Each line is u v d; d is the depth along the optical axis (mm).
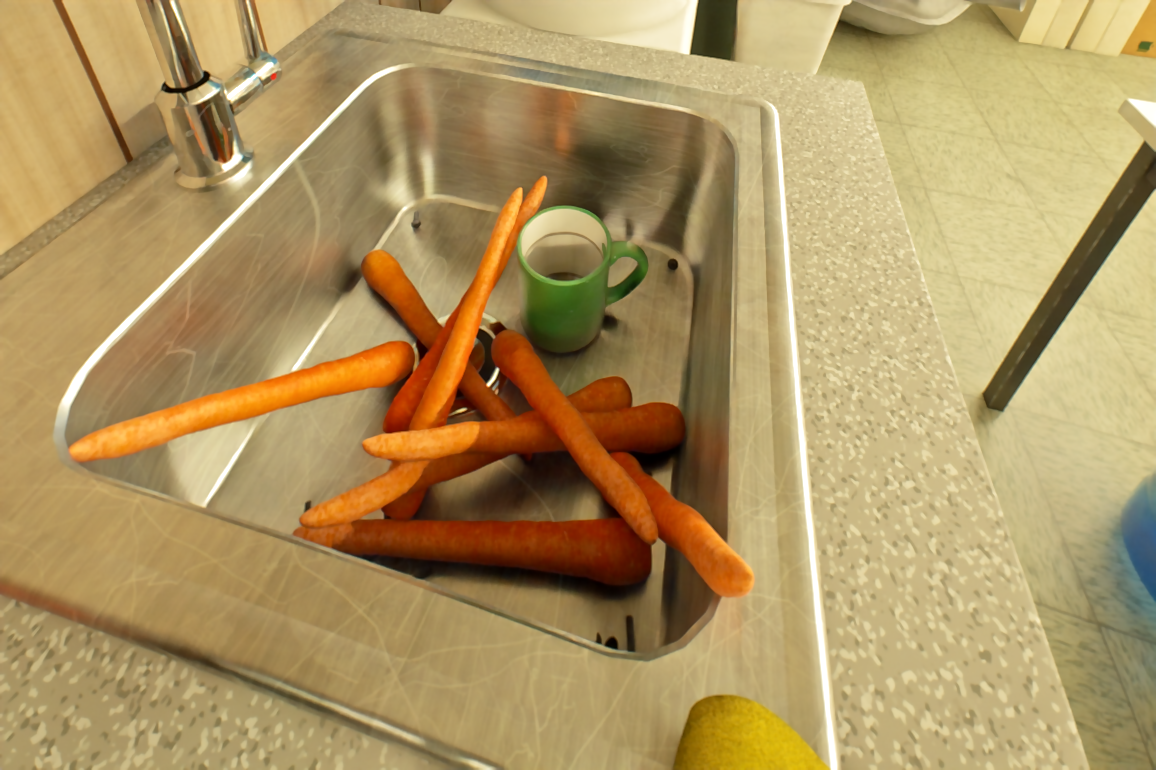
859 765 216
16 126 377
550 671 229
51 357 323
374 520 384
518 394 474
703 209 559
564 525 383
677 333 526
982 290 1422
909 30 2265
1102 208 947
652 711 222
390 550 372
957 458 300
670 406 447
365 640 234
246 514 402
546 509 409
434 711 219
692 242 580
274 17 588
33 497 271
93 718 218
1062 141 1939
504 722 217
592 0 670
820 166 484
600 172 592
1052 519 1034
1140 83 2278
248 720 219
